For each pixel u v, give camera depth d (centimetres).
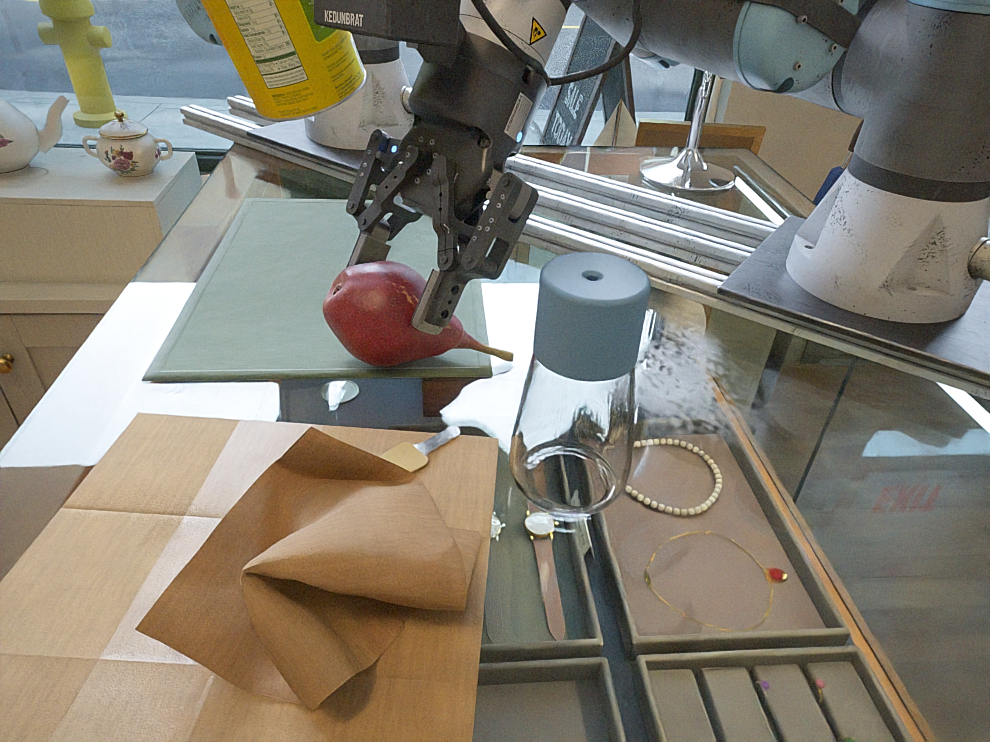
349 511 27.6
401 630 28.9
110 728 25.2
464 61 38.2
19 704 25.8
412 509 29.1
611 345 29.2
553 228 59.7
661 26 40.5
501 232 38.6
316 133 73.1
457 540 32.3
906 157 44.3
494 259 40.1
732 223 63.1
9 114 118.8
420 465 36.6
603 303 27.9
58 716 25.5
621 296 28.3
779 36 34.0
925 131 43.1
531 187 39.0
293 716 25.8
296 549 25.1
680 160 76.8
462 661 27.8
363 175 45.5
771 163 174.8
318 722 25.6
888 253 46.3
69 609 29.1
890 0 44.4
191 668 27.2
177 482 35.2
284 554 24.8
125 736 25.0
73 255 121.8
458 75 38.3
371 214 44.4
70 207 116.9
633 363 30.9
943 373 46.0
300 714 25.9
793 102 166.3
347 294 40.9
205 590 27.2
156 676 26.8
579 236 59.2
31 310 120.8
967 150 42.7
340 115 71.0
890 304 47.2
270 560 24.5
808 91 50.8
